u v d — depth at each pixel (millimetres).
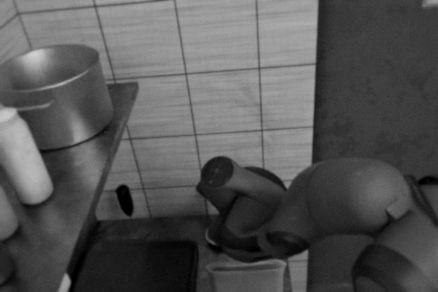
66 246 663
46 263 639
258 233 718
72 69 1012
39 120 841
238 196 858
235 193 846
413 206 520
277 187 836
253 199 826
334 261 1768
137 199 1439
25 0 1054
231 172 822
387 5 1148
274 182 837
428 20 1170
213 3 1048
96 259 1338
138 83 1182
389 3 1145
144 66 1151
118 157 1336
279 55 1124
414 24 1177
